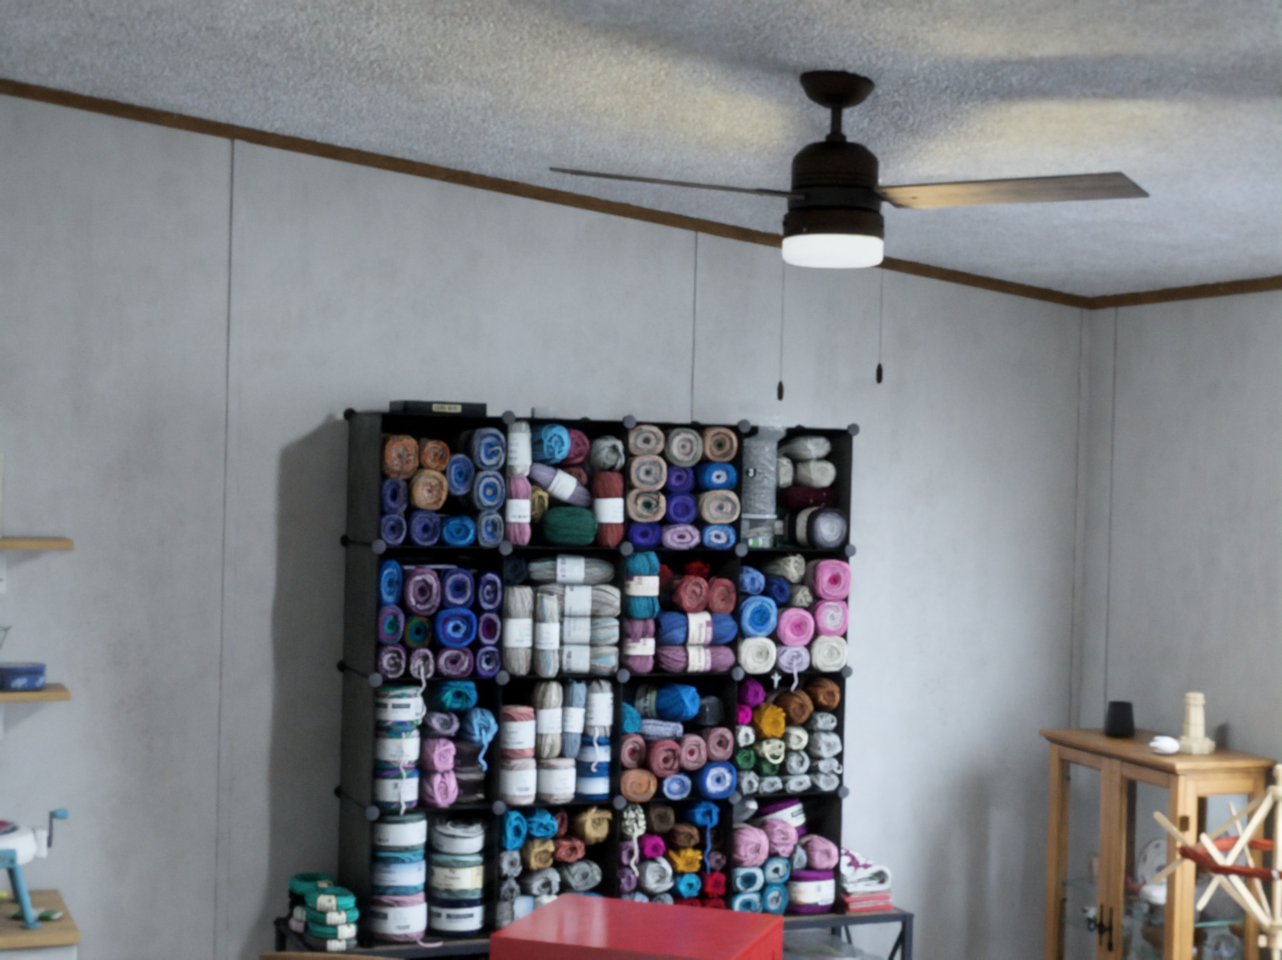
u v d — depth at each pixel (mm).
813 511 4915
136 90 4443
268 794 4771
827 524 4916
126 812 4643
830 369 5334
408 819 4520
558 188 4997
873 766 5410
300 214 4772
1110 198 3332
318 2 3455
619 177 3261
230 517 4718
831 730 5015
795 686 5016
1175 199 4177
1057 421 5617
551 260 5022
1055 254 5025
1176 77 3226
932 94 3558
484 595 4585
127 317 4621
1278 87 3211
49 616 4567
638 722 4758
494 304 4966
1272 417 4928
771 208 4889
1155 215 4368
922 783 5471
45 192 4544
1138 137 3680
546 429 4655
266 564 4758
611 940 3535
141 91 4444
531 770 4635
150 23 3775
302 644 4796
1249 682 4987
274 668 4770
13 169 4516
